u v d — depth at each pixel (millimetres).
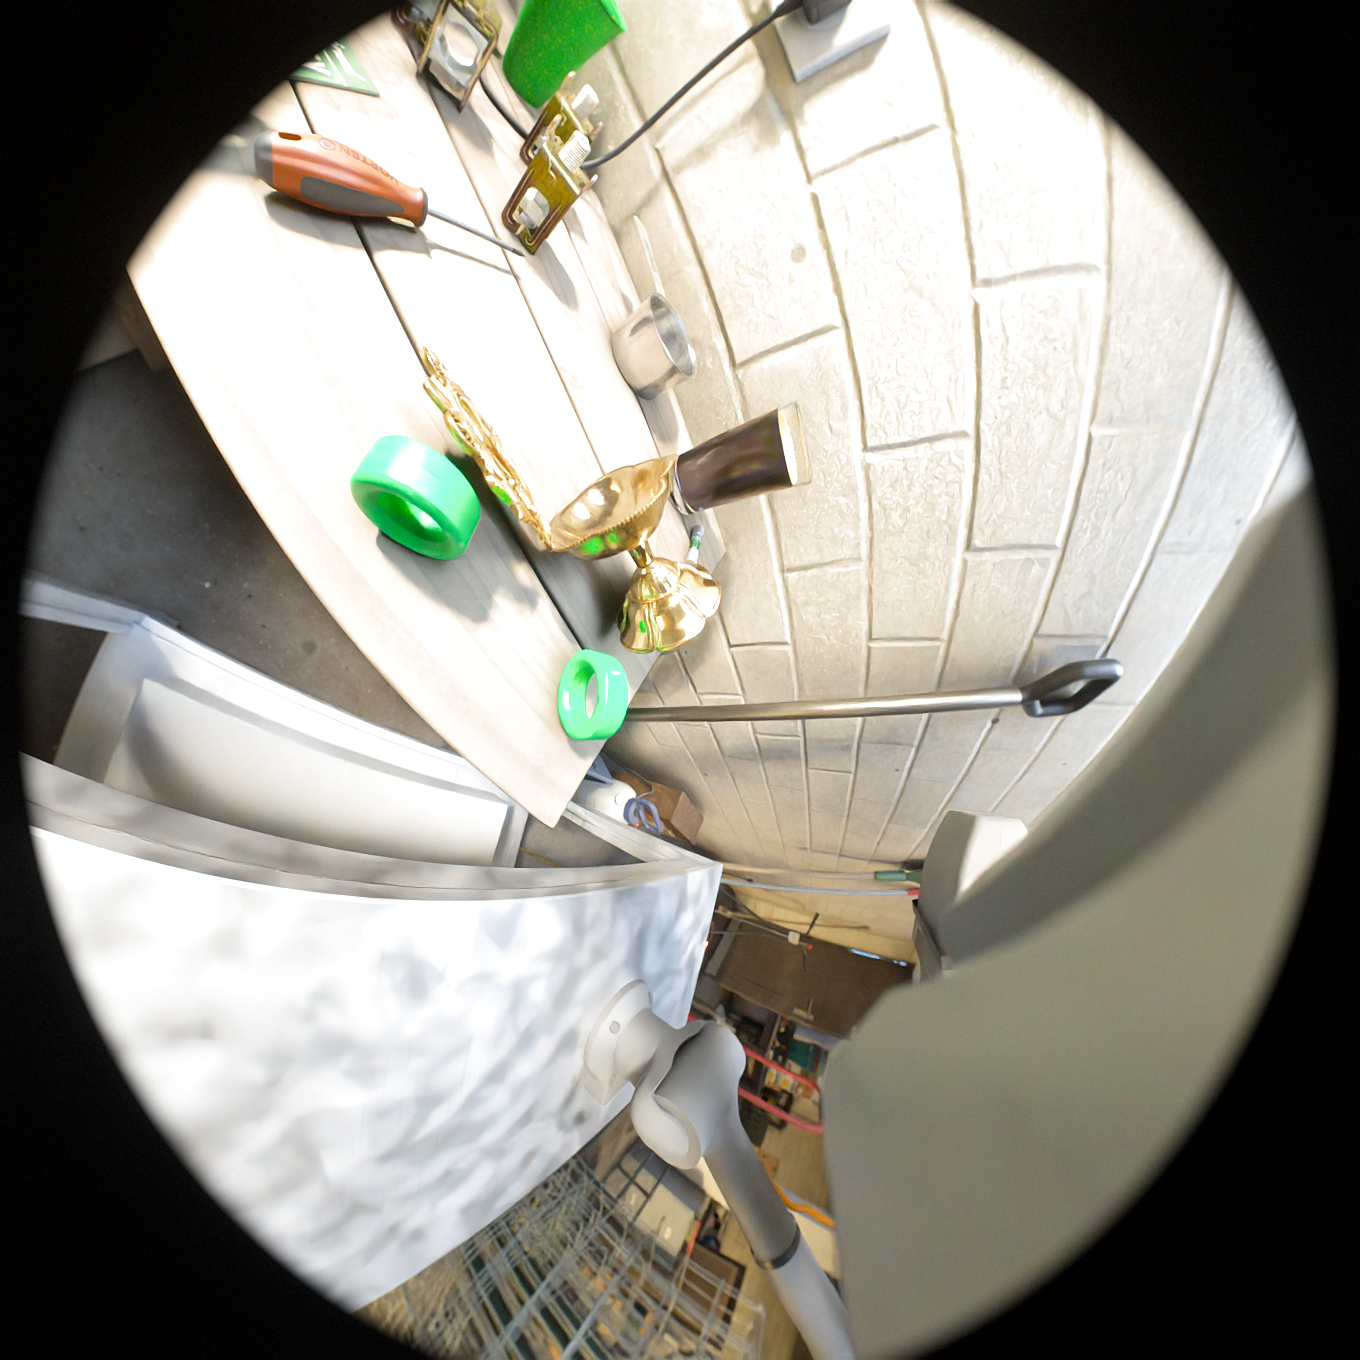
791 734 611
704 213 143
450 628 114
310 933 59
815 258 143
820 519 314
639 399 226
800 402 239
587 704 189
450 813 499
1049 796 349
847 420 230
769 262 159
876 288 140
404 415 83
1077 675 192
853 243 123
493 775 132
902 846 720
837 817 767
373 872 102
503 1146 95
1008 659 279
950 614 296
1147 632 141
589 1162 560
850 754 564
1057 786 328
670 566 171
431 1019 91
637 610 175
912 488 239
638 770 1233
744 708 474
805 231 130
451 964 108
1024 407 134
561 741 170
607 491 169
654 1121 119
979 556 237
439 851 469
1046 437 135
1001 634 269
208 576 214
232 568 251
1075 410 107
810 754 627
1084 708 237
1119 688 190
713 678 606
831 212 112
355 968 70
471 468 115
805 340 197
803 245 139
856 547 313
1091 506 136
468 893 131
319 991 54
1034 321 90
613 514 168
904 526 268
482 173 66
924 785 514
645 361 188
